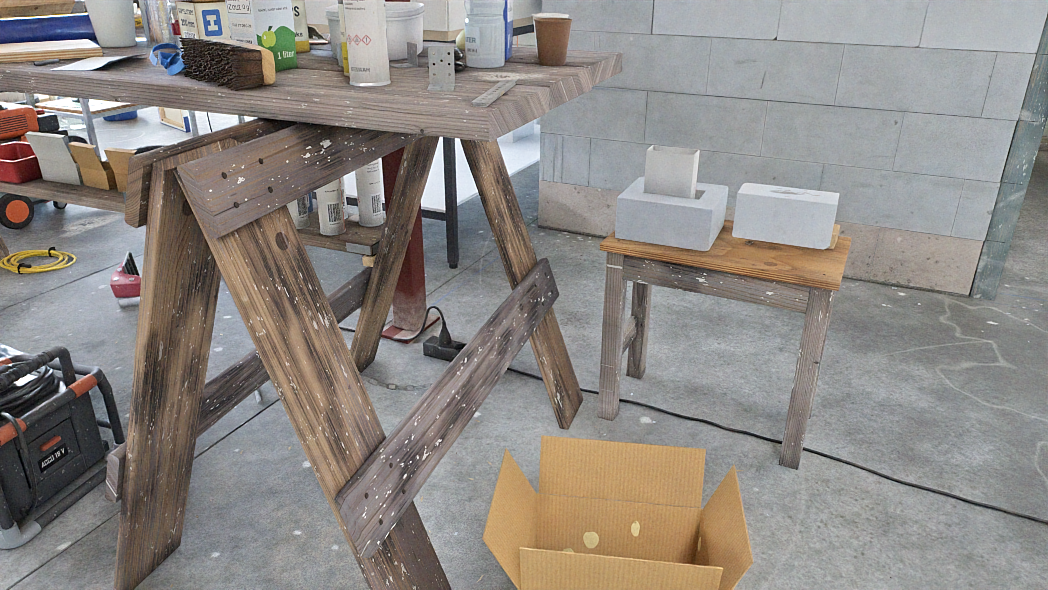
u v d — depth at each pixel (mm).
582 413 1978
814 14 2514
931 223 2597
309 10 2680
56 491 1630
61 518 1609
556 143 3097
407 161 1757
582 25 2865
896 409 2000
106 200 2242
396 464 1207
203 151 1042
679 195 1748
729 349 2295
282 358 1052
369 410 1205
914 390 2087
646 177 1764
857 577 1467
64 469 1643
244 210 1004
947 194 2543
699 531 1358
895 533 1577
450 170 2696
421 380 2124
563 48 1397
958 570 1484
